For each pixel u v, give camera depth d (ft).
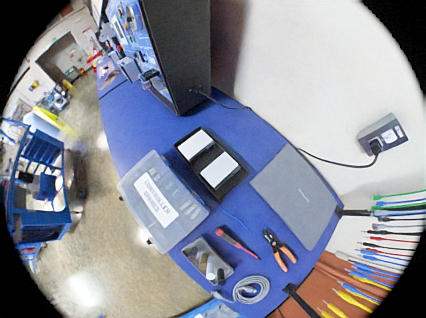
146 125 1.279
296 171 1.010
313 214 0.844
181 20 0.394
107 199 3.117
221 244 0.834
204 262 0.648
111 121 1.337
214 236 0.860
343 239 1.278
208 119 1.305
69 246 2.057
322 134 0.904
